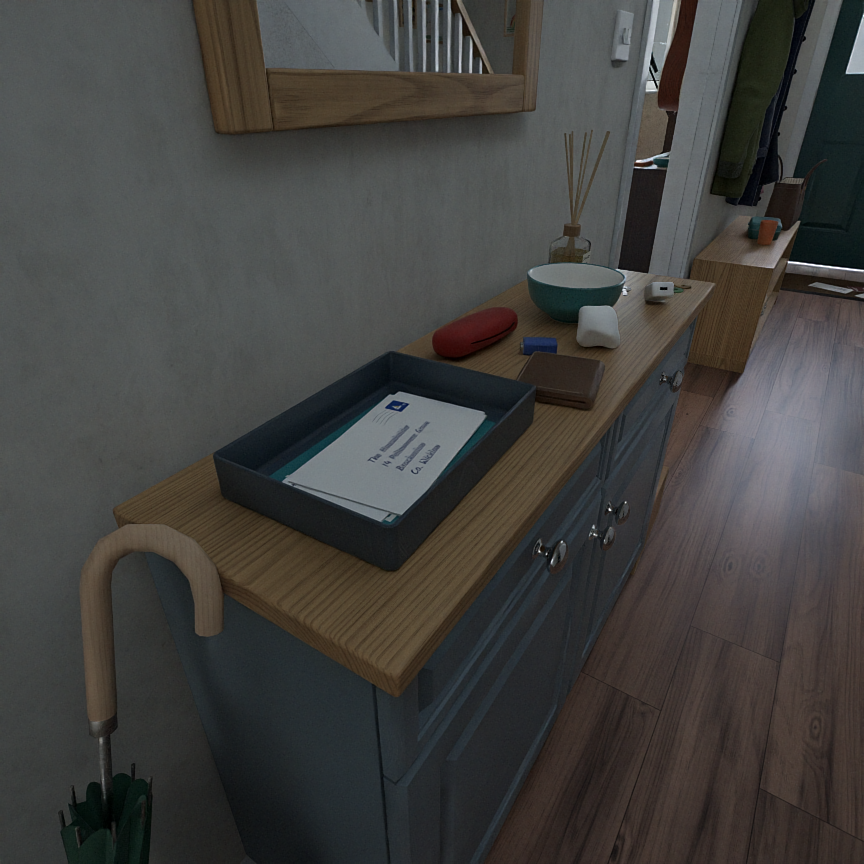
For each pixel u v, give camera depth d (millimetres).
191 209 514
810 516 1747
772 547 1631
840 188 3891
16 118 390
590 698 1232
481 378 639
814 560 1585
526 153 1010
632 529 1156
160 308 515
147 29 443
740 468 1969
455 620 420
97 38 417
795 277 3879
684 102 2184
